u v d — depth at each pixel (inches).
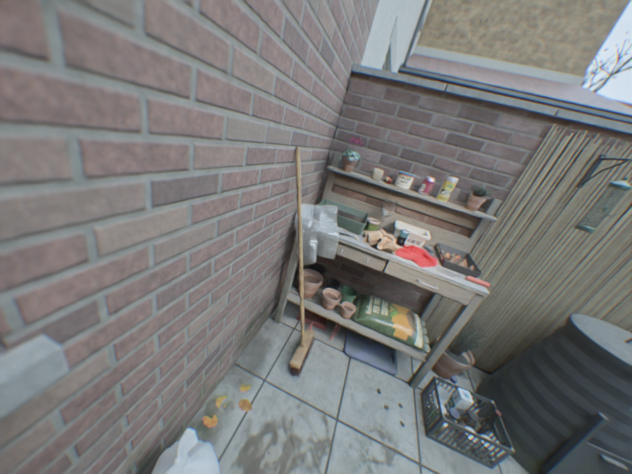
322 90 44.67
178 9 15.66
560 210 52.88
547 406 48.42
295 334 67.71
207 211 26.18
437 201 56.41
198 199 24.15
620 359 41.14
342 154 60.41
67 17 11.14
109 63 13.30
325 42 38.30
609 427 42.23
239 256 37.59
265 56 25.71
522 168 53.15
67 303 15.90
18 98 10.66
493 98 49.91
